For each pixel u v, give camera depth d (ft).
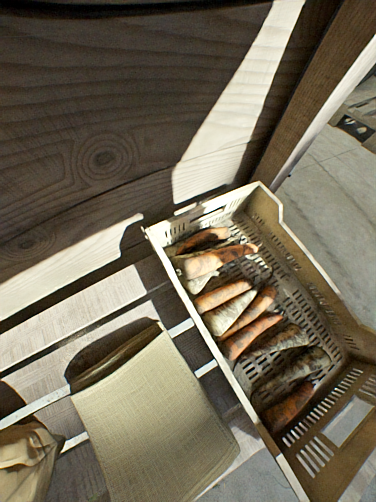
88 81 0.351
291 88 0.654
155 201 0.975
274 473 1.181
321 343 0.939
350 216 2.306
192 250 1.197
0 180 0.427
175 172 0.844
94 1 0.273
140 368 0.807
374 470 0.492
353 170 2.789
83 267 1.182
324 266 1.963
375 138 2.948
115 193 0.762
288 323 0.989
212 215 1.109
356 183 2.635
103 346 0.968
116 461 0.648
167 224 0.884
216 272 1.113
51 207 0.625
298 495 0.464
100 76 0.354
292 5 0.416
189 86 0.482
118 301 1.075
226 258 0.943
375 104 3.089
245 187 1.001
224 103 0.598
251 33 0.416
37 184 0.512
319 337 0.953
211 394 0.879
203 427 0.706
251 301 1.042
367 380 0.724
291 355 0.917
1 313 1.047
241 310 0.924
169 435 0.688
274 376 0.856
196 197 1.164
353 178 2.688
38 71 0.298
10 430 0.708
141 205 0.941
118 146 0.564
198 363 0.944
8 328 1.306
